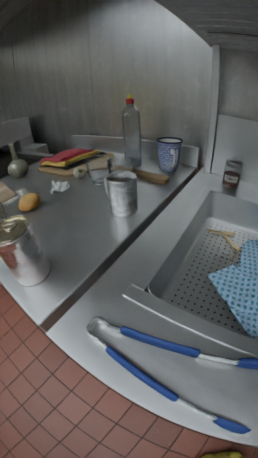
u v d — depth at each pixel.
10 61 0.972
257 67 0.422
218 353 0.207
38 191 0.611
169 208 0.490
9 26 0.754
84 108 0.905
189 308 0.361
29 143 1.188
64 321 0.255
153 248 0.377
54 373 0.813
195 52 0.499
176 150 0.585
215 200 0.566
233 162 0.523
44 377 0.784
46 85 0.944
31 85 1.009
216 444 0.446
